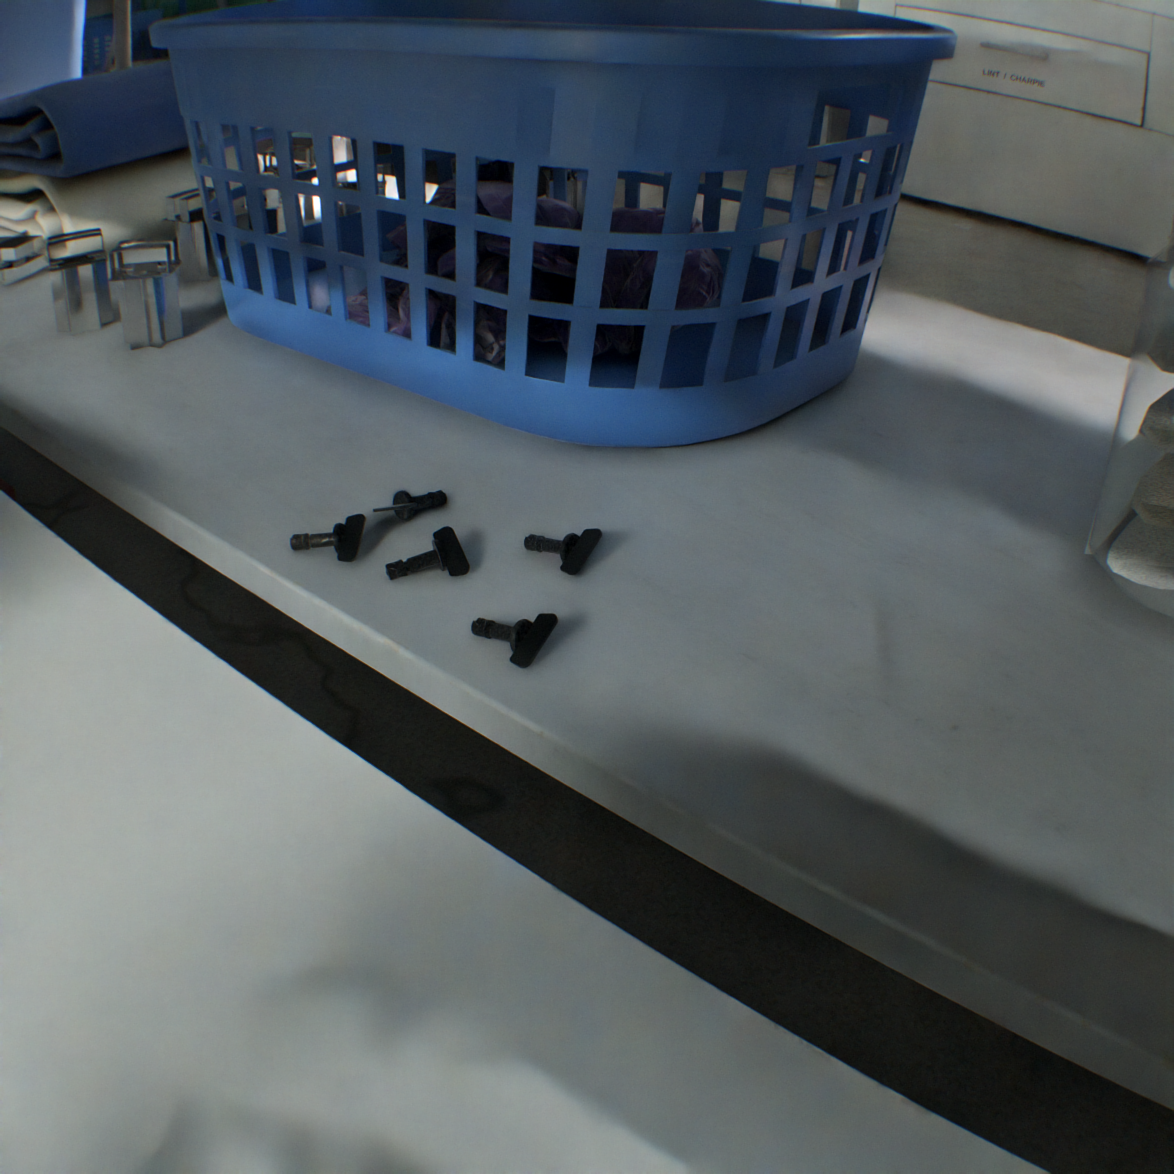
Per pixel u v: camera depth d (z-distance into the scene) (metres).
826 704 0.544
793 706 0.542
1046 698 0.550
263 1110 0.344
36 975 0.381
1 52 1.745
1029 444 0.812
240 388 0.863
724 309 0.717
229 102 0.811
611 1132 0.346
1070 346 1.008
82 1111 0.333
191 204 1.261
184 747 0.502
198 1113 0.340
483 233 0.995
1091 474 0.773
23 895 0.415
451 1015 0.385
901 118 0.763
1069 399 0.893
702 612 0.610
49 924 0.404
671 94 0.617
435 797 0.841
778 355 0.927
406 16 1.098
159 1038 0.365
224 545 0.660
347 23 0.673
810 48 0.615
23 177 1.203
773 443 0.794
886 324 1.028
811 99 0.661
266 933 0.412
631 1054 0.373
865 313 0.864
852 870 0.450
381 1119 0.346
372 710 0.926
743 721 0.532
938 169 2.495
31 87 1.838
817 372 0.834
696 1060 0.371
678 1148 0.341
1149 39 2.037
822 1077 0.365
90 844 0.444
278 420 0.811
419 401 0.843
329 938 0.412
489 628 0.578
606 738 0.519
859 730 0.527
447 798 0.841
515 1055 0.371
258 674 0.962
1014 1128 0.598
